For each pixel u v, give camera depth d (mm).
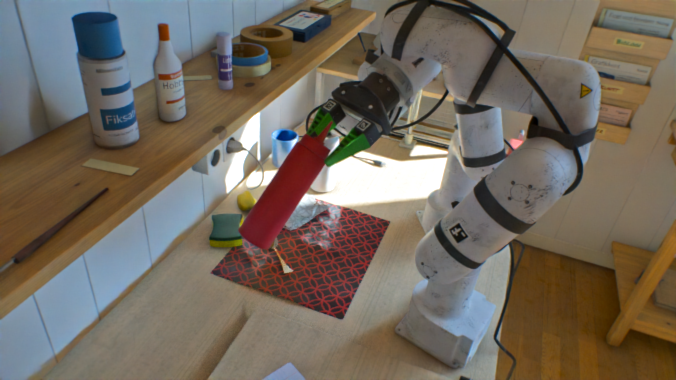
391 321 965
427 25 664
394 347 915
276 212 699
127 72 649
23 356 786
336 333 931
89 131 720
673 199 2039
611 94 1873
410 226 1217
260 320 920
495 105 681
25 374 800
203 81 899
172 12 899
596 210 2179
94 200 585
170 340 889
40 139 692
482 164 958
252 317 924
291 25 1136
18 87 652
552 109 608
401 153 1511
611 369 1822
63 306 839
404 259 1116
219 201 1266
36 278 489
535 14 1880
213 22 1029
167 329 908
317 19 1192
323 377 832
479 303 919
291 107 1552
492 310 908
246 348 867
